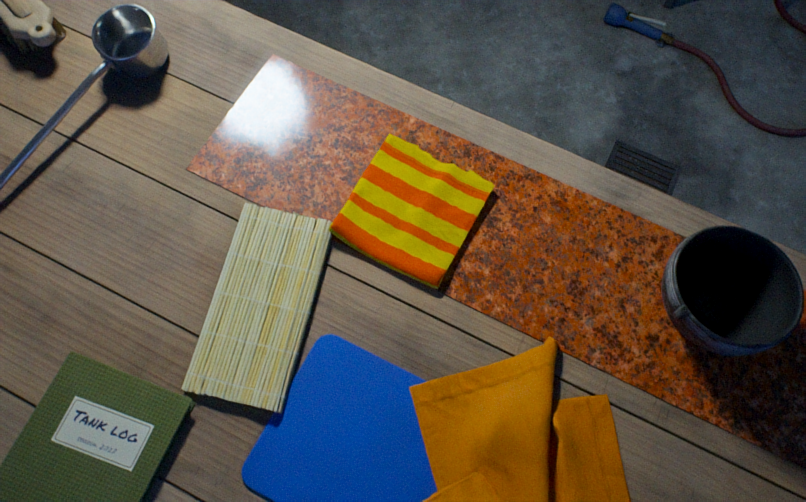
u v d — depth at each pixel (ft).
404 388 2.571
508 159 3.021
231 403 2.530
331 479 2.424
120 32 3.143
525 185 2.969
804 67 6.962
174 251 2.773
